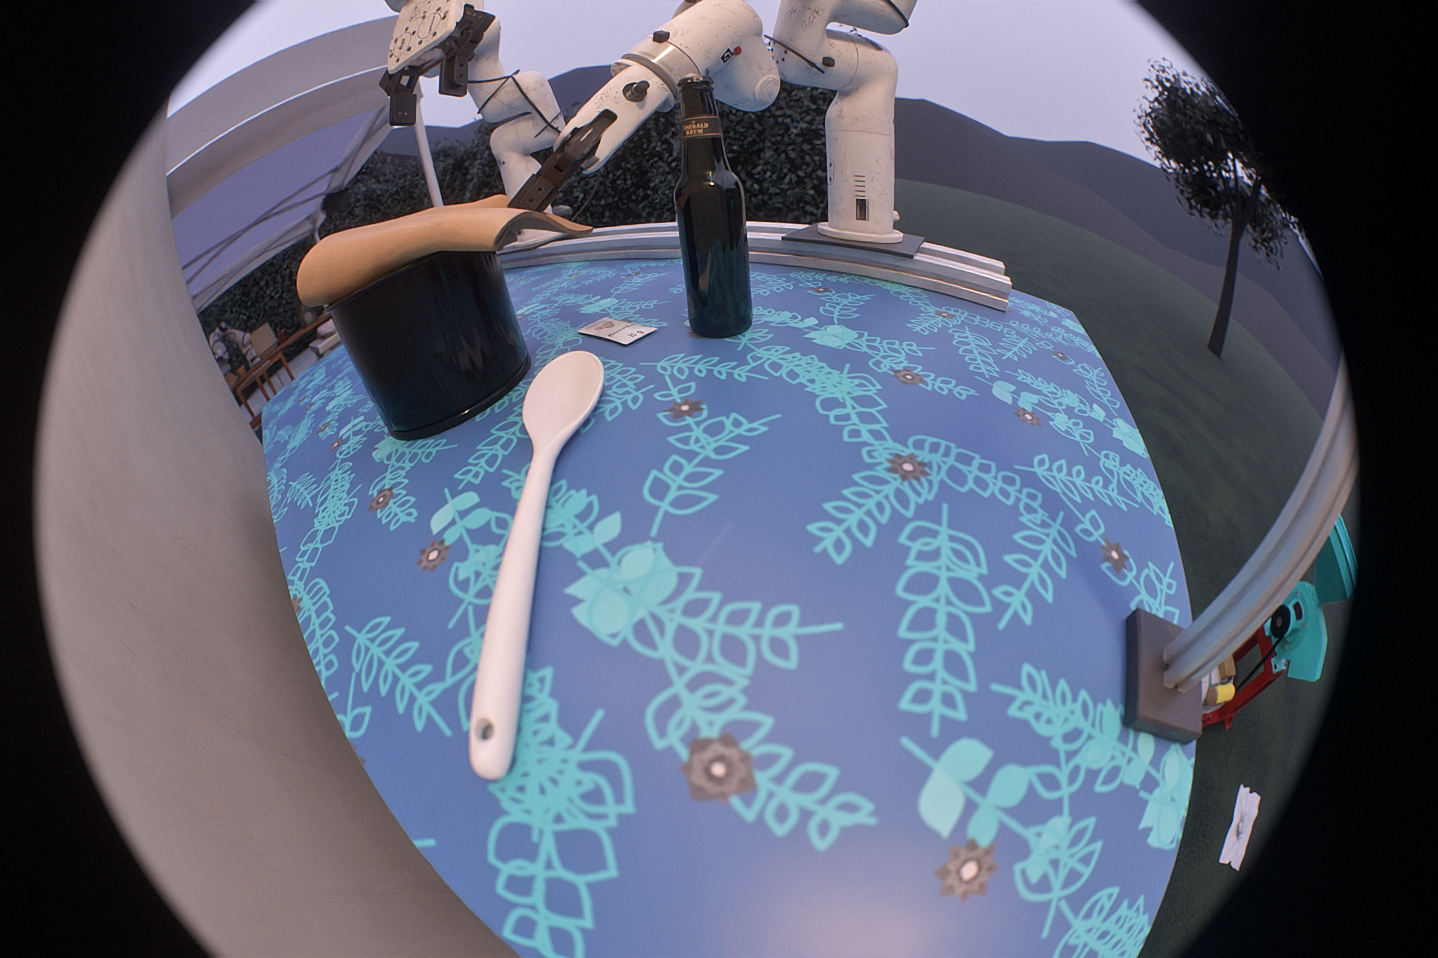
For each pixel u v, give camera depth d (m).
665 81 0.238
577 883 0.095
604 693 0.147
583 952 0.075
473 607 0.179
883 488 0.205
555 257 0.731
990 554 0.167
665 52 0.207
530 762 0.127
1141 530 0.153
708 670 0.150
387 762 0.122
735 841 0.104
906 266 0.427
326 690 0.145
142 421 0.162
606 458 0.247
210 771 0.085
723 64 0.239
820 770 0.118
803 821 0.106
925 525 0.185
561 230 0.267
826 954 0.070
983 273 0.378
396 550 0.212
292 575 0.205
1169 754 0.068
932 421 0.241
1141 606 0.124
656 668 0.152
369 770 0.118
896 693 0.132
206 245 1.328
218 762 0.101
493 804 0.115
